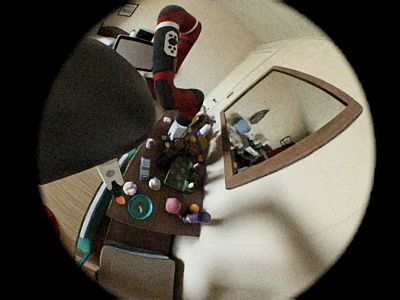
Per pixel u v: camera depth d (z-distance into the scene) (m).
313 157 0.248
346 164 0.136
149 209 0.378
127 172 0.401
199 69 1.832
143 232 0.515
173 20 0.174
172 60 0.249
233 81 1.318
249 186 0.416
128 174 0.400
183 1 0.606
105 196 0.664
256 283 0.155
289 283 0.086
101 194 0.589
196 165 0.632
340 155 0.162
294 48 0.482
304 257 0.119
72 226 0.152
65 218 0.138
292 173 0.294
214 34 1.252
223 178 0.571
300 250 0.144
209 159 0.795
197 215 0.397
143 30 0.194
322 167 0.210
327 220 0.130
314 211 0.178
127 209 0.327
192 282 0.297
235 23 1.013
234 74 1.483
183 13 0.175
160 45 0.210
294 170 0.292
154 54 0.228
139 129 0.065
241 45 1.366
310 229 0.160
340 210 0.108
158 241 0.539
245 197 0.404
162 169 0.534
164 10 0.136
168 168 0.562
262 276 0.164
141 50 0.280
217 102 1.333
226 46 1.426
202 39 1.346
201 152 0.833
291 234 0.197
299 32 0.349
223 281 0.228
